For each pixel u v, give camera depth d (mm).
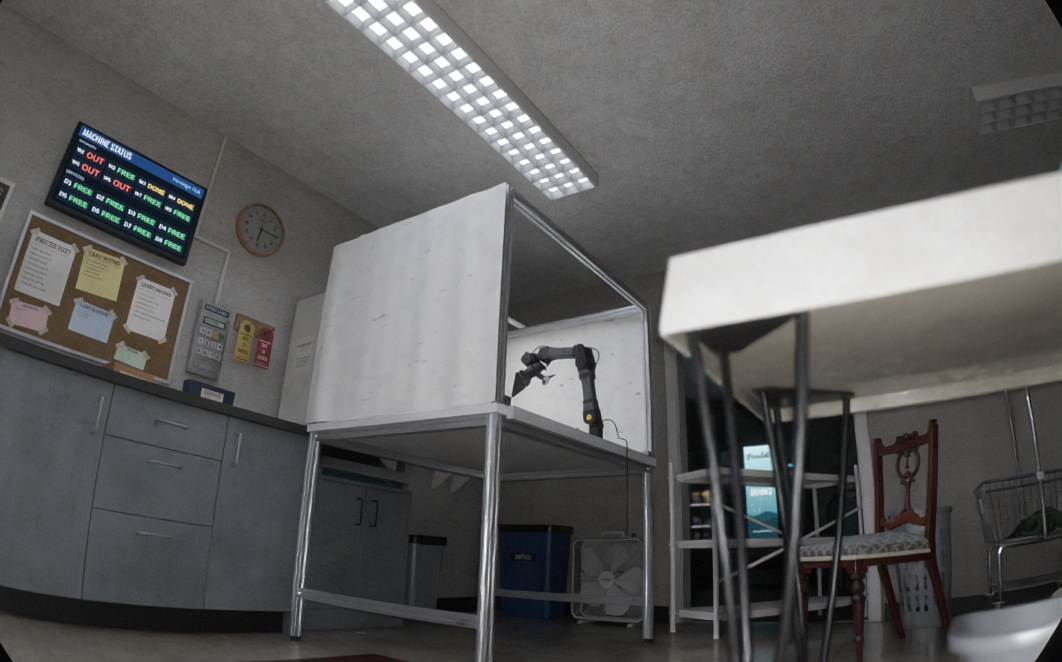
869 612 2964
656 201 3606
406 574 3310
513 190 2357
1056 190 674
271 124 3012
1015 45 2114
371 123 3015
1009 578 2585
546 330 3704
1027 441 2766
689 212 3699
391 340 2400
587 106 2855
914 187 3246
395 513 3149
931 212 779
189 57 2522
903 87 2513
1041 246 662
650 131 3003
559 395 3523
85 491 1789
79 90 2380
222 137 3073
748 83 2625
